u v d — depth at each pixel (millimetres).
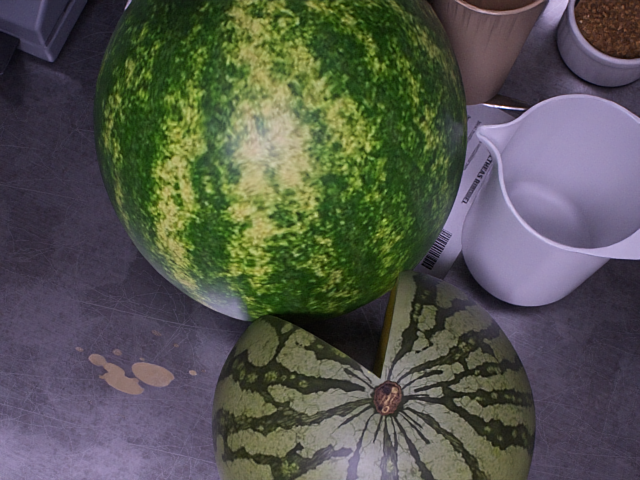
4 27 797
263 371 617
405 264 650
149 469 774
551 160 747
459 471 591
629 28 799
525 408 628
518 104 818
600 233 758
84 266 805
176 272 642
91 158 822
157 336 793
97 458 776
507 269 710
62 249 808
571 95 646
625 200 702
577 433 773
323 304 645
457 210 807
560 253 636
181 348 791
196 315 796
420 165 594
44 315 798
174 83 564
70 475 774
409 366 593
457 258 801
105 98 610
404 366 594
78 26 844
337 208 578
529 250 655
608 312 790
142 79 578
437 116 595
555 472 768
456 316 620
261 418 610
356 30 560
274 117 552
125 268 804
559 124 687
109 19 844
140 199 606
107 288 801
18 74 837
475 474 596
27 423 782
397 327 604
